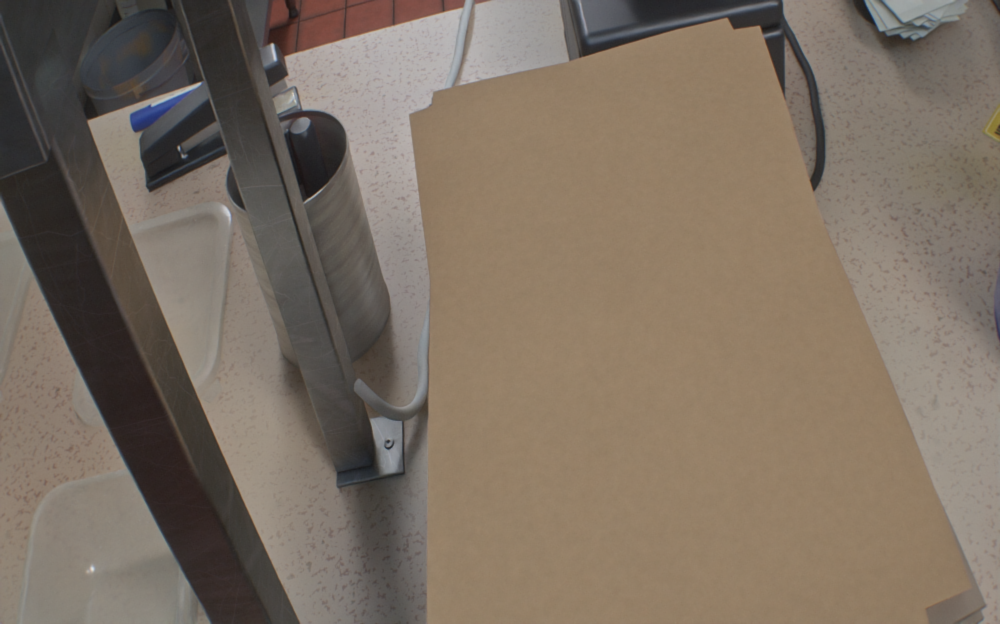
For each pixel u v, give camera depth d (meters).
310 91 0.919
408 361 0.709
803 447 0.384
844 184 0.729
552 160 0.504
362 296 0.701
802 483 0.375
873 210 0.709
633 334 0.432
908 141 0.743
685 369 0.416
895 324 0.647
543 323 0.445
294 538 0.641
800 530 0.364
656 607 0.357
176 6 2.175
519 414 0.418
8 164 0.259
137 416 0.328
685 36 0.546
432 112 0.546
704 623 0.350
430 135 0.540
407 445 0.668
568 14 0.749
